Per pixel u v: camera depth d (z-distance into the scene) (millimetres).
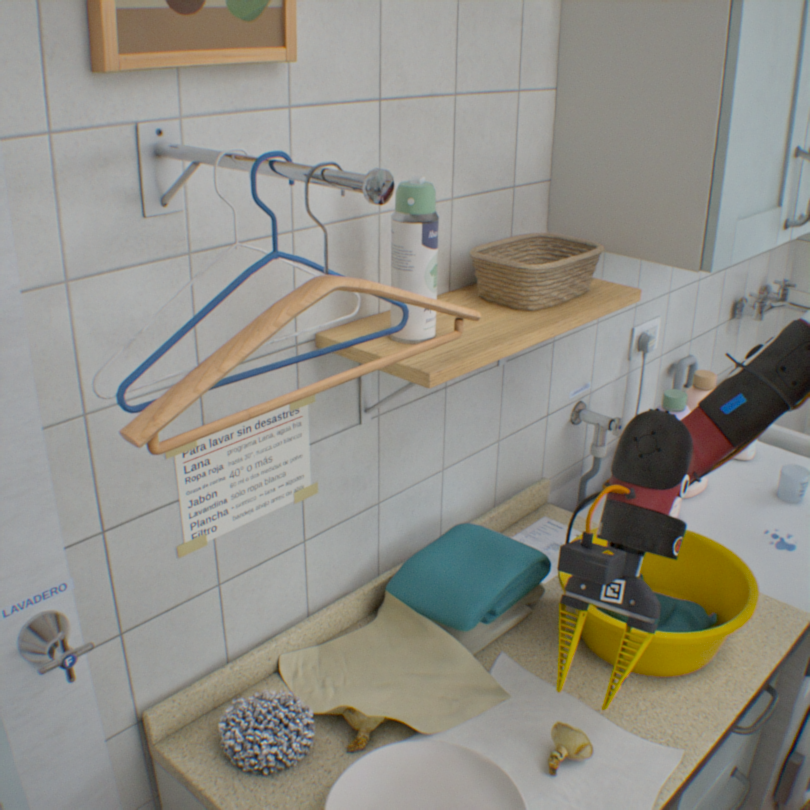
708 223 1276
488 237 1362
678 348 2022
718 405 1193
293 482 1200
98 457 958
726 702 1190
